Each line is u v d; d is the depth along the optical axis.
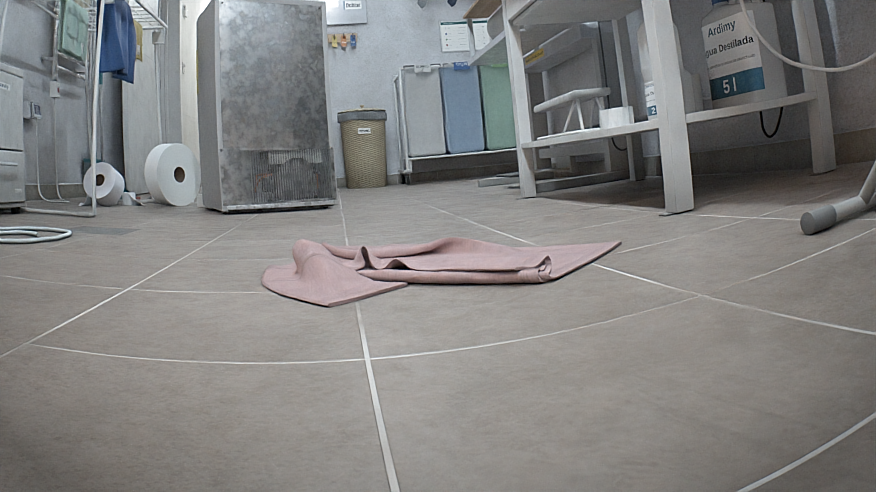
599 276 0.684
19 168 1.727
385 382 0.393
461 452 0.267
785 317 0.374
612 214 1.288
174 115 5.785
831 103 1.297
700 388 0.294
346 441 0.287
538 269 0.703
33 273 0.729
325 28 2.557
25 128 2.482
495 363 0.418
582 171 2.944
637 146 2.193
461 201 2.288
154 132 4.461
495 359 0.428
